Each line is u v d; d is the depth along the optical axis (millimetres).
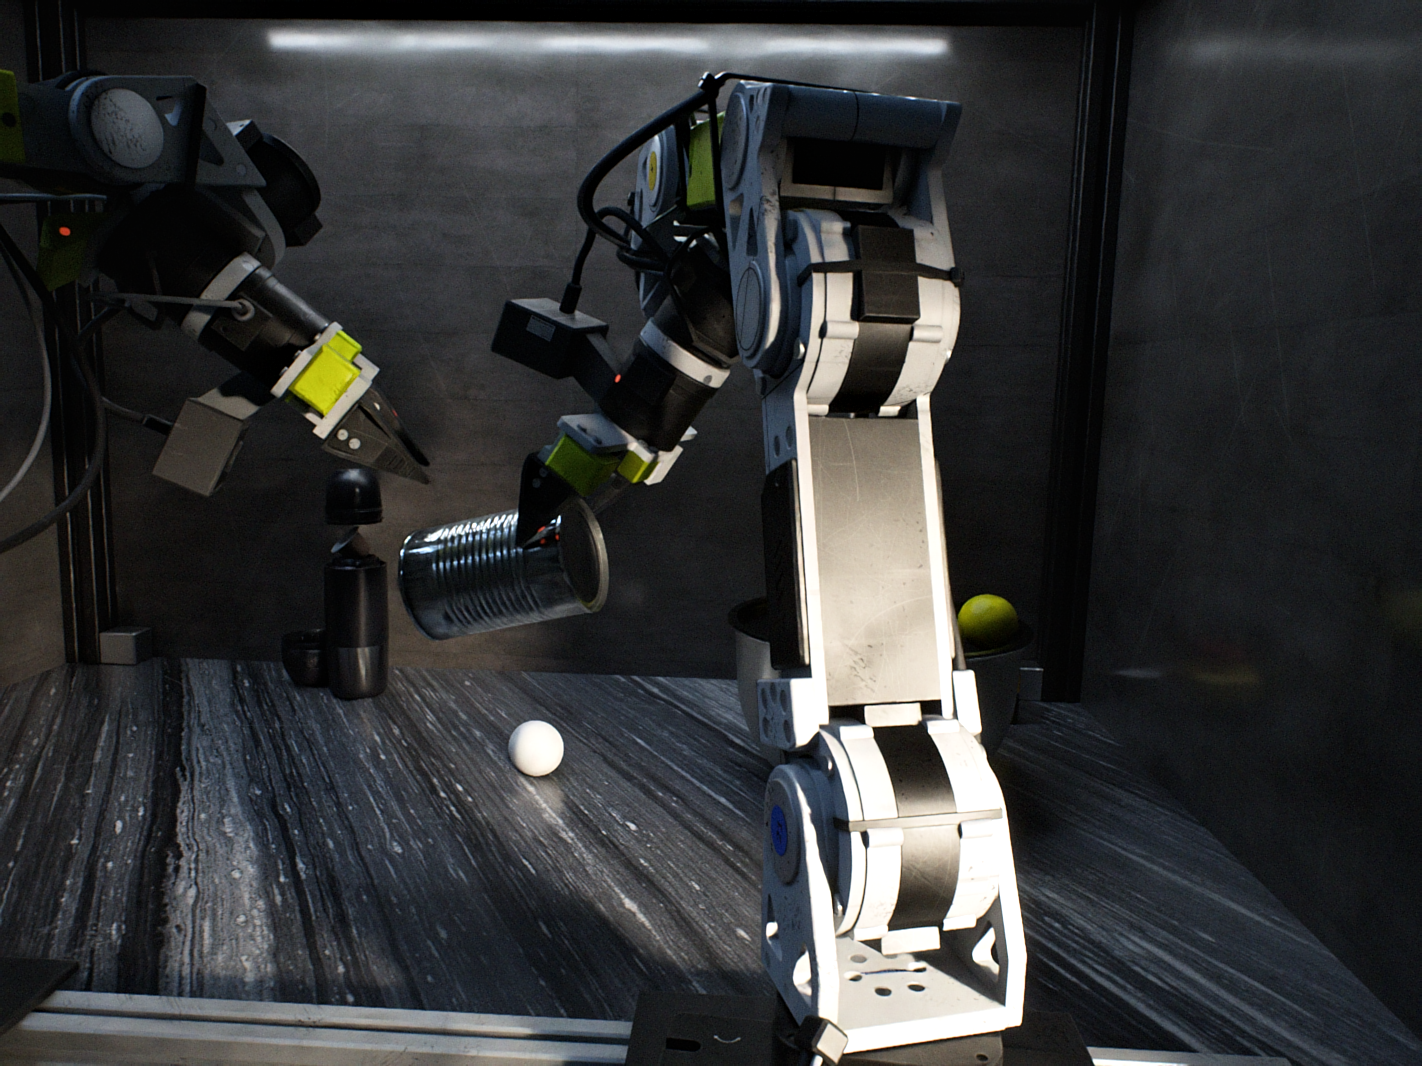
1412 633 564
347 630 1054
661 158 553
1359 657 612
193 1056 476
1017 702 1046
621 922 645
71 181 520
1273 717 710
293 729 980
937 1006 372
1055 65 1074
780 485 405
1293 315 701
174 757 901
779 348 400
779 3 1046
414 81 1109
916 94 1085
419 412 1159
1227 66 815
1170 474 901
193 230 570
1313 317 676
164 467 568
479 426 1158
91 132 498
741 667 850
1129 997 578
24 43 1084
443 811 803
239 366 594
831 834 363
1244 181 780
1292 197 708
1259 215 754
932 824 357
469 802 821
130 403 1175
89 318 1148
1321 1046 539
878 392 405
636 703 1087
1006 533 1145
